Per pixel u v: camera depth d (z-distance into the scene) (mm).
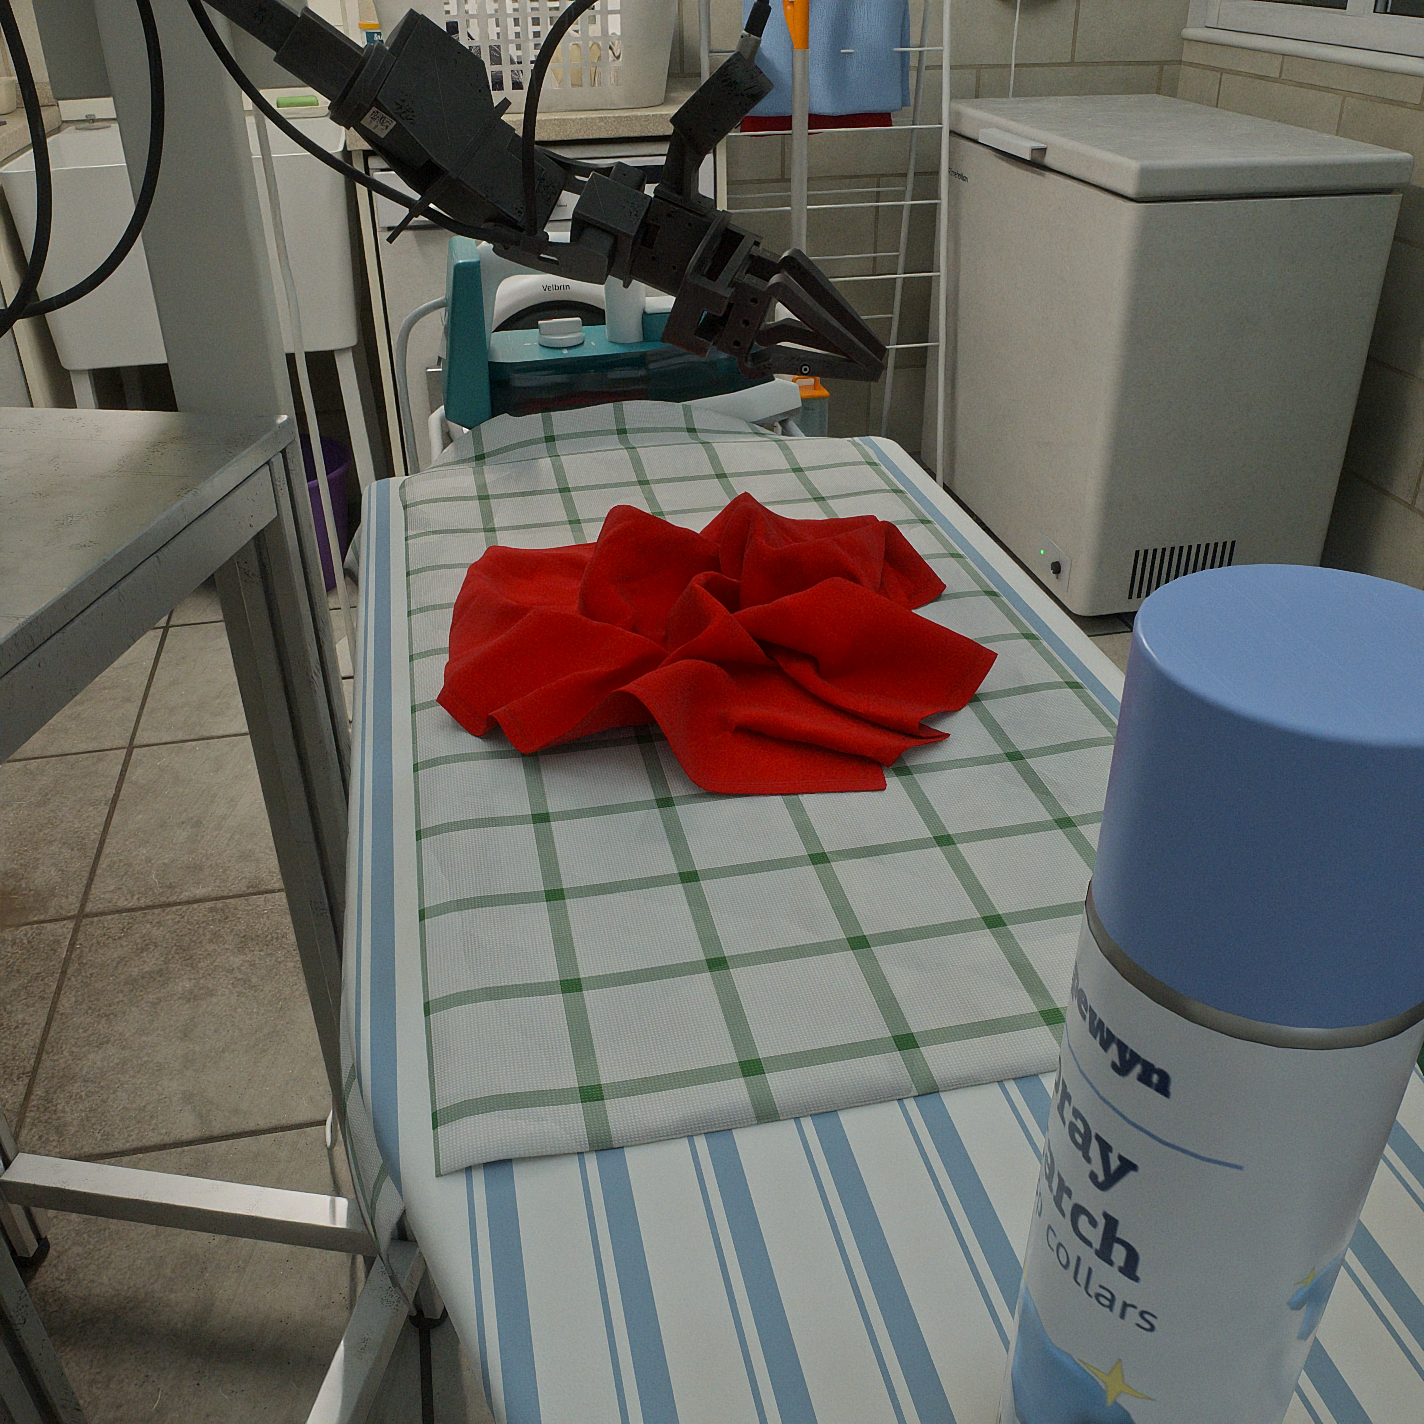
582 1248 360
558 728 580
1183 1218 222
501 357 916
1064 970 450
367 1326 1154
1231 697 181
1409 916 187
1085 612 2518
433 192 694
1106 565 2471
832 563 634
